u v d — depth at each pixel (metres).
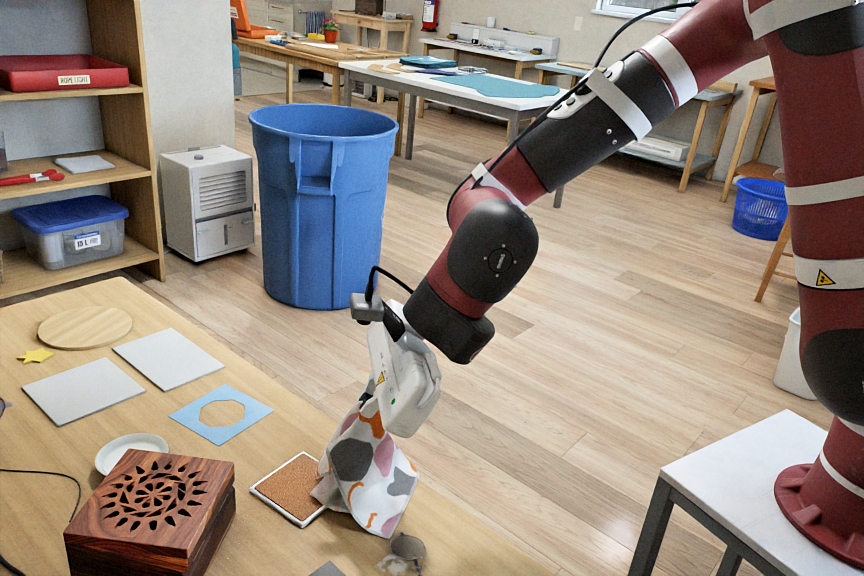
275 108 2.926
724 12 0.742
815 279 0.679
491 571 0.798
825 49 0.613
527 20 6.288
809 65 0.624
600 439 2.259
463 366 2.592
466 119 6.894
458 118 6.903
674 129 5.672
